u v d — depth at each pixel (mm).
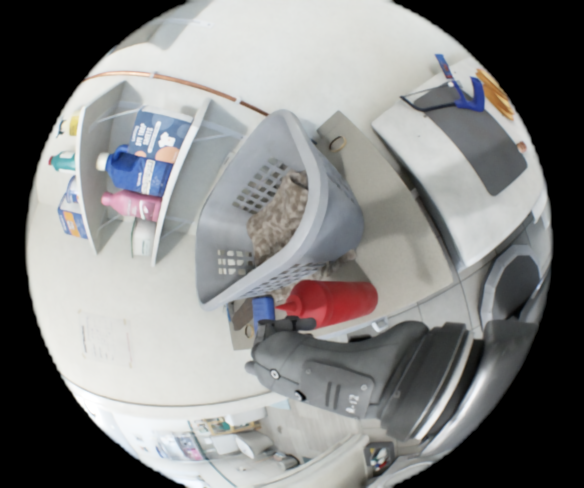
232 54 301
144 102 324
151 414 351
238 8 140
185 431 1333
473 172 259
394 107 432
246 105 454
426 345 54
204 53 268
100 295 489
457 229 300
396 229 371
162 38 145
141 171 393
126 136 390
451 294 828
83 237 467
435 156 343
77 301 372
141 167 384
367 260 416
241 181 545
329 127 565
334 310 272
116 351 428
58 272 315
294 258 253
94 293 466
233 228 692
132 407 308
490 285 501
